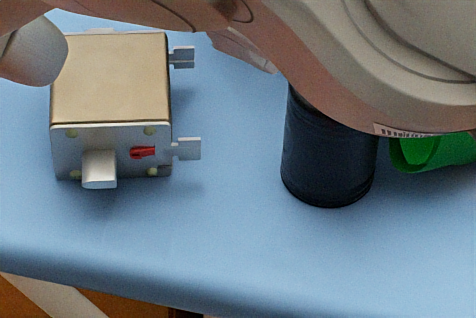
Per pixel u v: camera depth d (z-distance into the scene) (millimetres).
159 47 498
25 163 496
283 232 477
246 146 505
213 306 465
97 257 469
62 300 805
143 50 497
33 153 500
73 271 470
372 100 210
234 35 305
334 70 210
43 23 389
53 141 475
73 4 238
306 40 210
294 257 470
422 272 467
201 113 516
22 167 495
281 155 502
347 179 474
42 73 395
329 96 226
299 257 470
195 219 480
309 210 485
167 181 492
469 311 456
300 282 463
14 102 517
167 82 487
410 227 481
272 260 469
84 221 478
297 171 478
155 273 465
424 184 495
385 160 502
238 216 482
